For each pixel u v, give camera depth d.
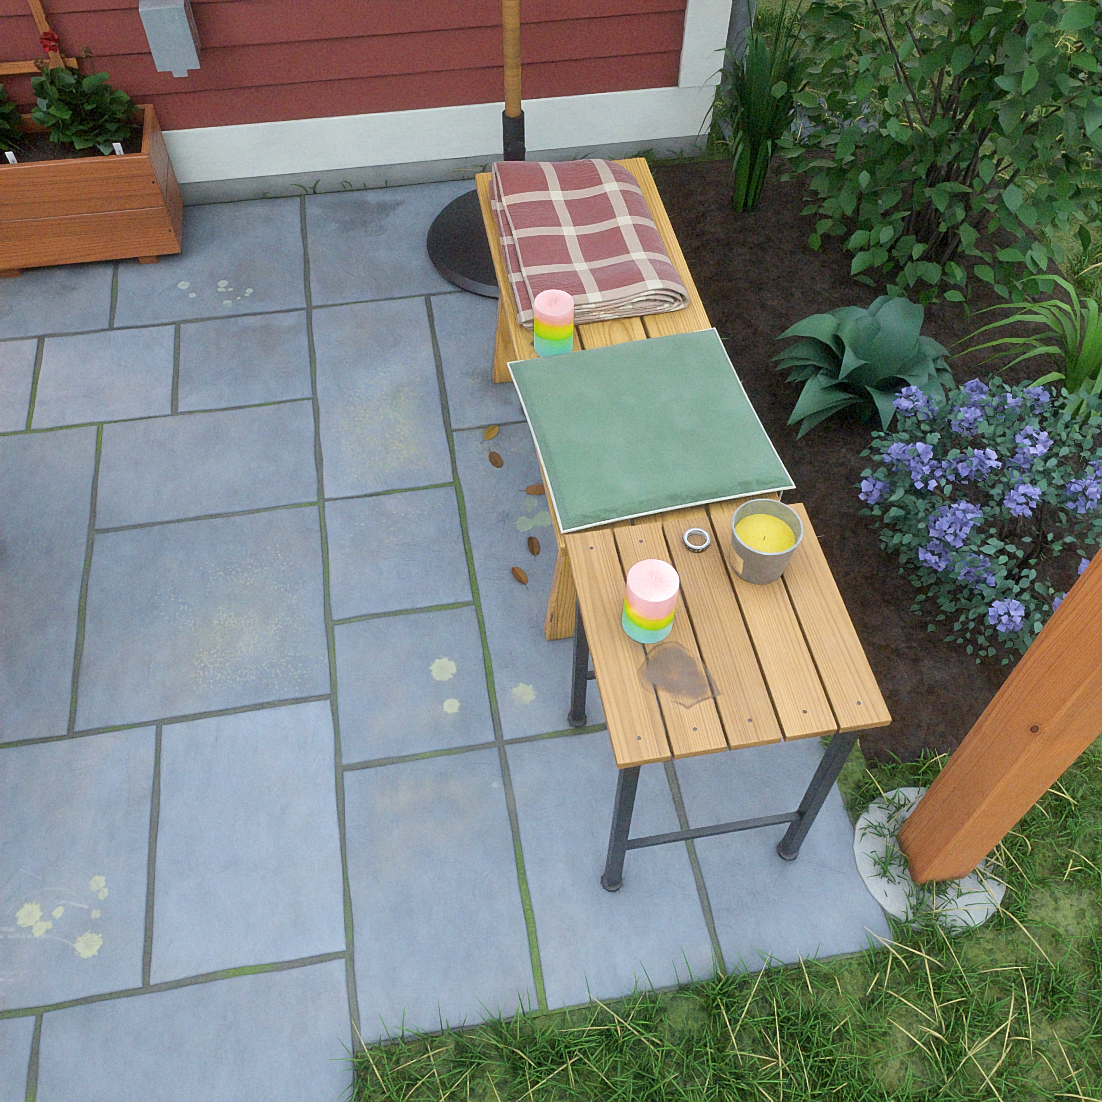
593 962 1.661
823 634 1.414
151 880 1.736
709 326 1.879
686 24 2.657
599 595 1.447
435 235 2.689
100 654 1.984
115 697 1.931
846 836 1.787
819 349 2.219
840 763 1.474
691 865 1.757
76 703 1.928
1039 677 1.280
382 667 1.973
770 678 1.373
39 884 1.726
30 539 2.143
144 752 1.867
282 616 2.039
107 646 1.995
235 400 2.382
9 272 2.611
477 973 1.649
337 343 2.497
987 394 2.033
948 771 1.553
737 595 1.452
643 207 2.037
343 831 1.788
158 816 1.802
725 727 1.330
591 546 1.497
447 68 2.650
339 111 2.690
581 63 2.710
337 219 2.778
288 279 2.632
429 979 1.643
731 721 1.335
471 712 1.920
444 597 2.069
